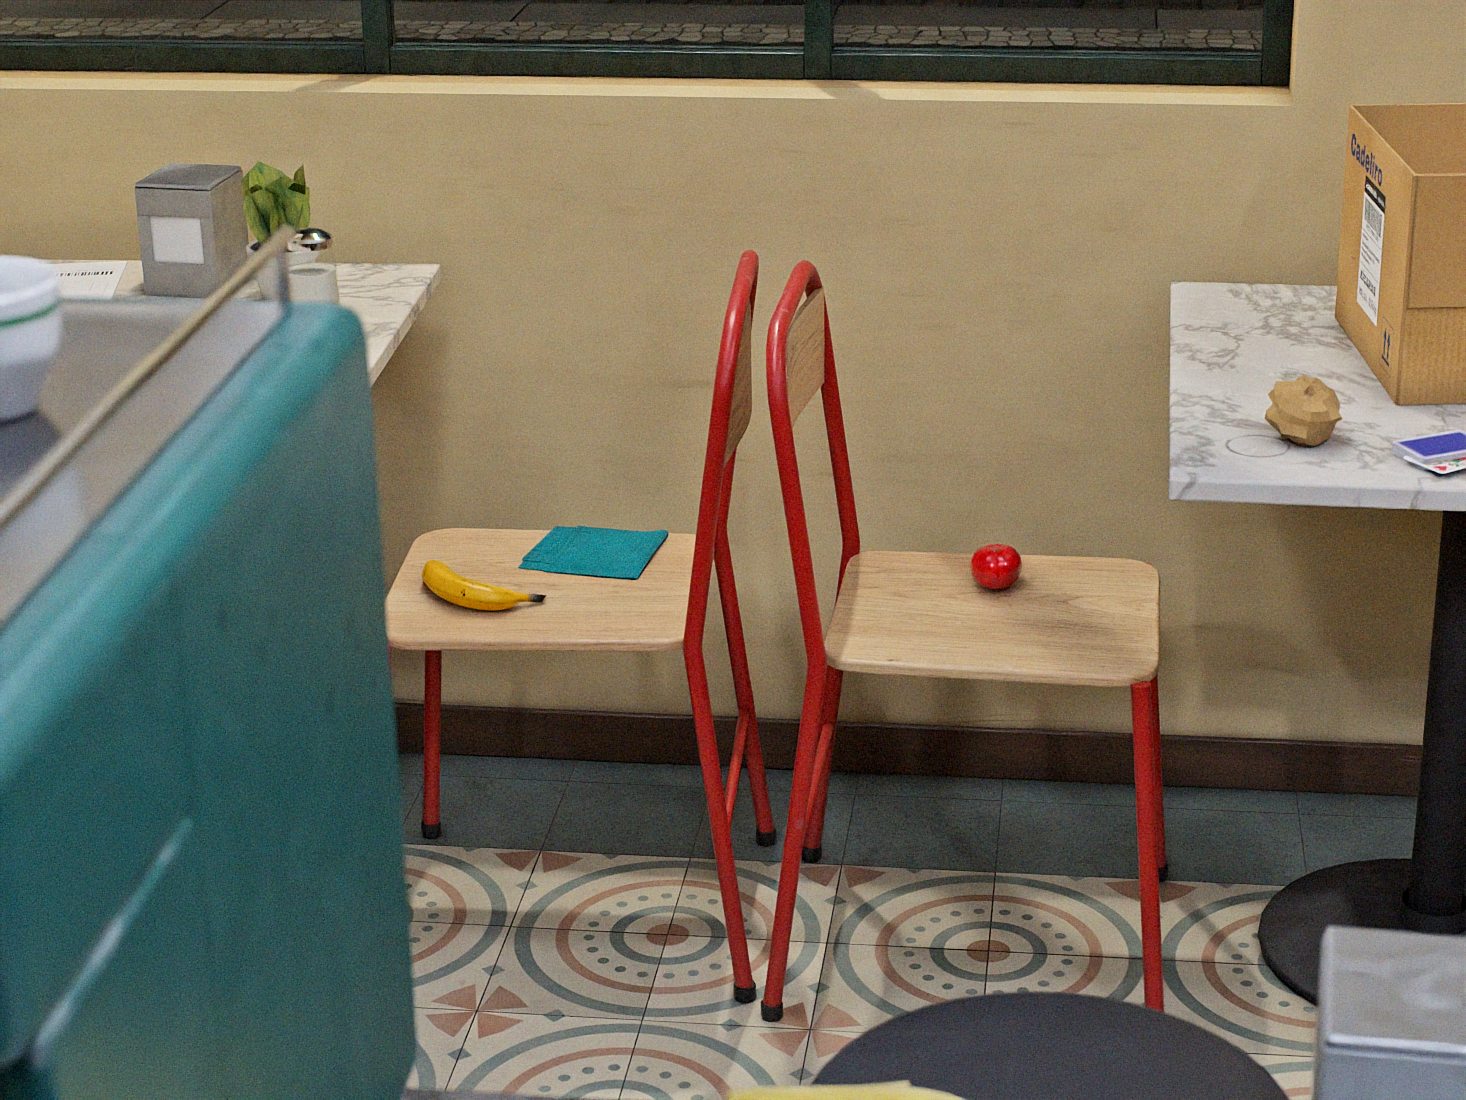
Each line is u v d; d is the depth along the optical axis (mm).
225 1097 1057
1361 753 3748
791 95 3527
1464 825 3298
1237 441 2935
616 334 3666
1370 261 3133
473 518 3795
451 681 3896
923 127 3507
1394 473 2841
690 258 3613
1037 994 1923
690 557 3405
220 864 1040
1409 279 2976
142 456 1037
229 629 1041
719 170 3562
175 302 1216
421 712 3908
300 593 1134
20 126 3660
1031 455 3657
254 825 1081
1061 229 3535
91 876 903
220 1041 1048
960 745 3820
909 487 3697
